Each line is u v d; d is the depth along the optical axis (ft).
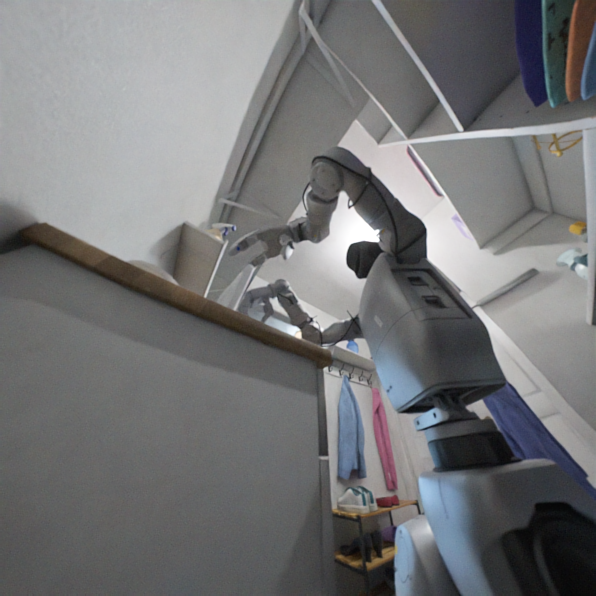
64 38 0.348
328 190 0.896
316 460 0.613
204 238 1.698
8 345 0.324
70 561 0.236
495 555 0.304
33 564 0.225
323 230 1.264
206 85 0.866
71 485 0.274
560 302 1.950
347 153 0.804
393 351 0.816
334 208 1.090
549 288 2.105
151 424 0.418
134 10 0.418
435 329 0.674
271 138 2.163
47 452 0.280
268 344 0.829
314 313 7.463
